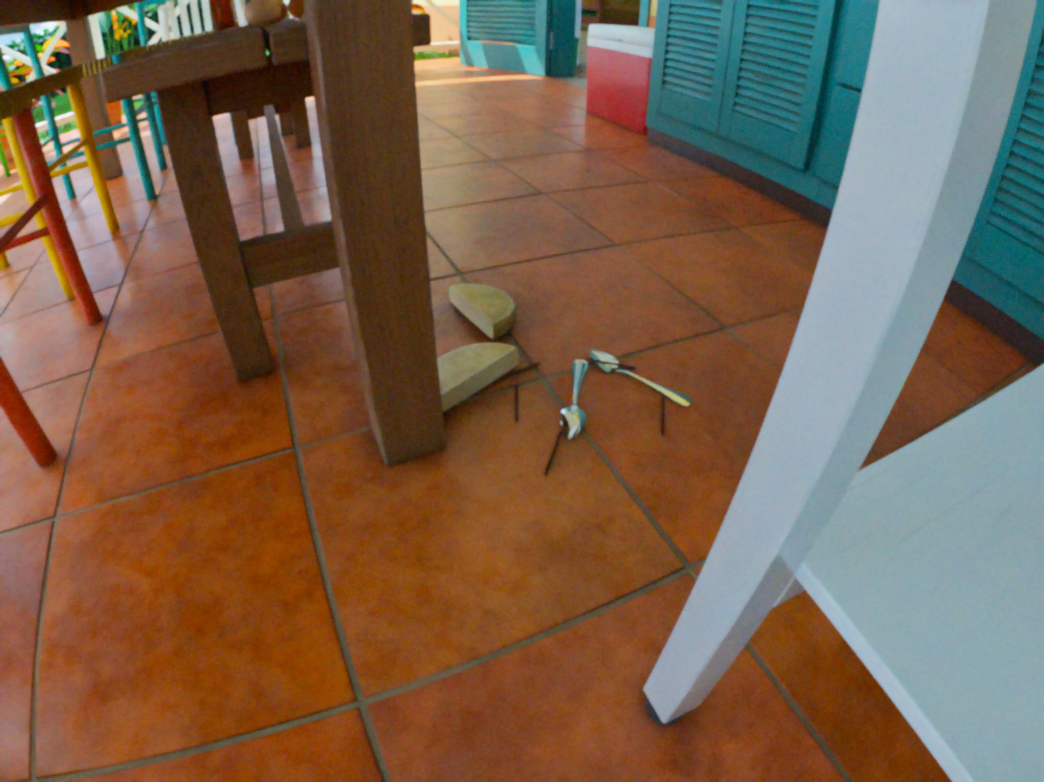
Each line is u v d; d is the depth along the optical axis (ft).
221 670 1.389
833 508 0.752
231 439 2.126
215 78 1.654
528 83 9.006
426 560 1.733
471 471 2.033
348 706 1.356
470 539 1.801
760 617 0.958
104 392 2.345
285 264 2.229
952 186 0.408
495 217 3.891
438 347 2.632
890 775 1.142
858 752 1.209
